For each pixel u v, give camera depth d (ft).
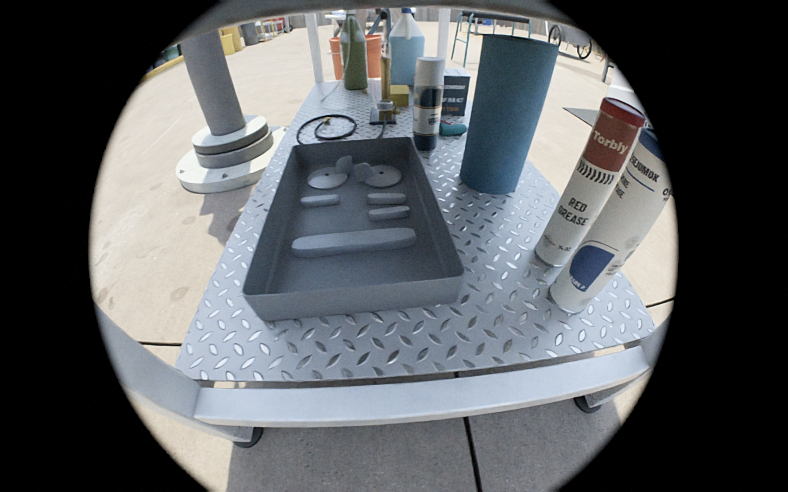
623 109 0.703
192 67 2.500
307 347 1.002
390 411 0.858
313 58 3.765
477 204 1.609
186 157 3.451
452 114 2.691
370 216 1.487
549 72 1.168
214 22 0.179
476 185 1.689
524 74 1.160
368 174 1.767
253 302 0.965
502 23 27.924
